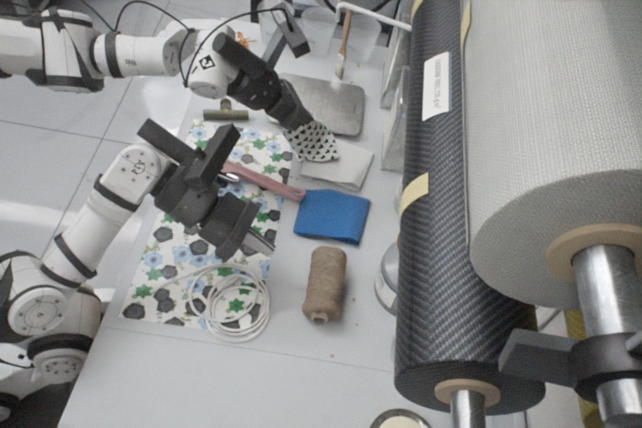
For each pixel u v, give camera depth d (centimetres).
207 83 94.1
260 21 188.2
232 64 97.5
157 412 89.5
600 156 23.4
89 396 89.8
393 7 318.6
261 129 128.1
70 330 125.3
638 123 24.0
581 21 28.7
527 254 28.1
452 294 42.4
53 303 84.3
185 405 90.6
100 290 176.0
